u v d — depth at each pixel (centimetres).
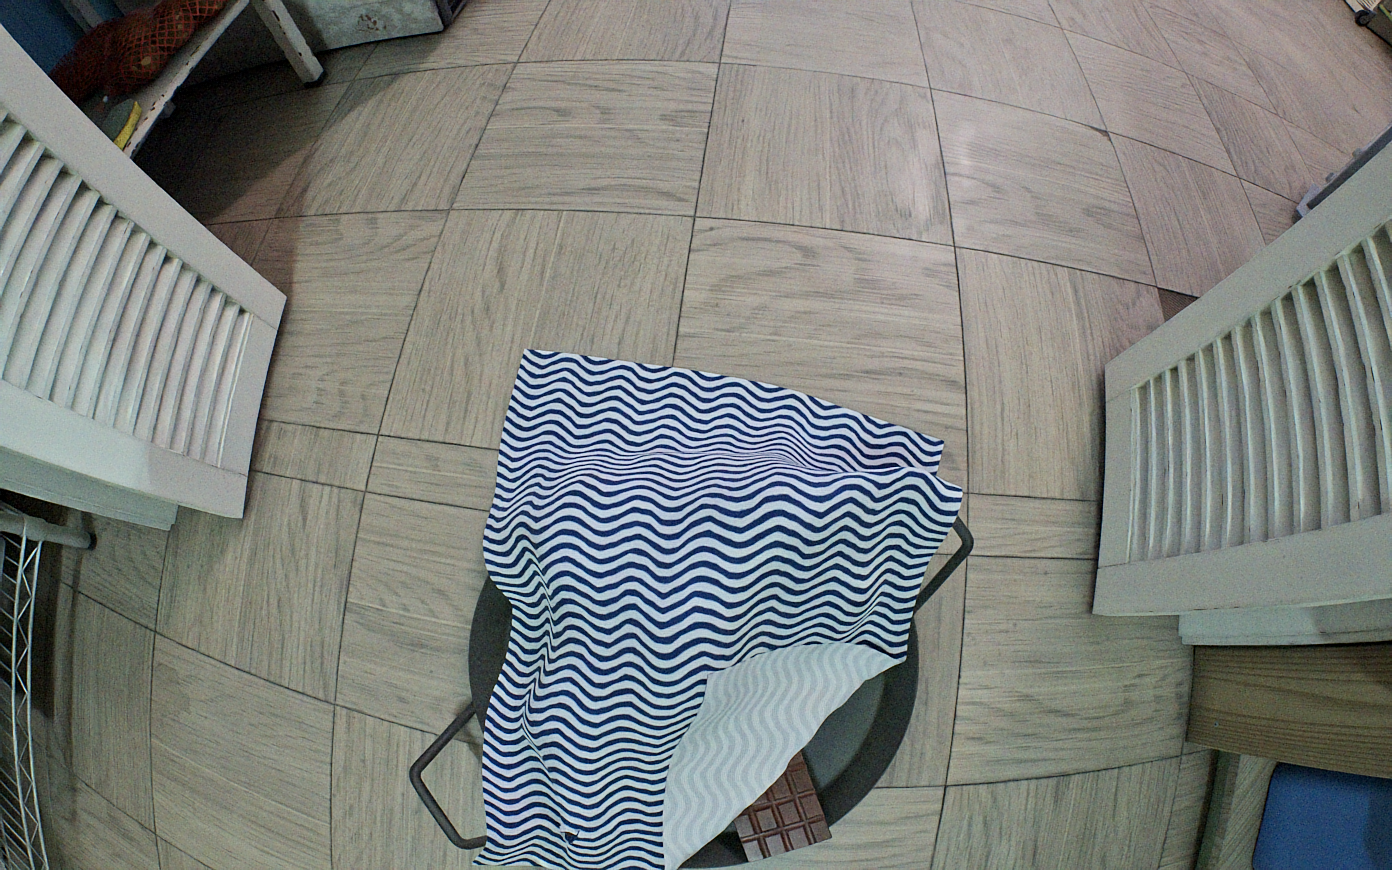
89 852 37.2
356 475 56.6
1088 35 82.4
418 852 44.1
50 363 28.2
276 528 54.5
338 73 78.3
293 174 70.8
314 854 42.8
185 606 51.1
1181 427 43.4
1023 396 59.2
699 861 42.6
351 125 73.4
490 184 68.3
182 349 45.1
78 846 37.0
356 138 72.4
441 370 60.2
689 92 73.2
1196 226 67.9
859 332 61.4
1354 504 22.4
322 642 50.9
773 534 42.7
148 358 40.0
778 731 46.7
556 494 49.5
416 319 62.3
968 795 46.1
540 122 71.7
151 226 38.3
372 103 74.9
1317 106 84.7
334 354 61.0
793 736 46.1
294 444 57.6
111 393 35.5
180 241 42.7
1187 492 40.8
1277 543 28.6
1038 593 52.6
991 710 49.0
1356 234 23.2
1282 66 88.9
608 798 42.0
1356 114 87.2
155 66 46.3
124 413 37.4
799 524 42.7
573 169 68.7
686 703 41.5
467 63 76.8
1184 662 49.3
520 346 61.0
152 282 39.8
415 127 72.4
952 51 77.6
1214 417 39.6
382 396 59.3
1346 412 24.3
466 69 76.3
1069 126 73.0
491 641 50.2
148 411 40.4
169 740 45.5
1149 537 44.8
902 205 66.9
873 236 65.4
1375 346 22.2
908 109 72.6
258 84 79.7
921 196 67.4
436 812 37.3
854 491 44.8
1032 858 43.4
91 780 41.6
